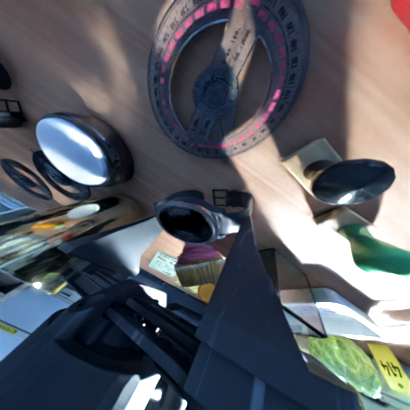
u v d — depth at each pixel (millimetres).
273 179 118
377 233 105
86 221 132
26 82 130
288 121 91
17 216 1255
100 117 130
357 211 114
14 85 136
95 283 86
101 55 99
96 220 139
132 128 127
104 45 95
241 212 89
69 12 90
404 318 178
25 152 200
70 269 112
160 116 106
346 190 56
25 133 174
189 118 108
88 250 92
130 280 71
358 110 79
